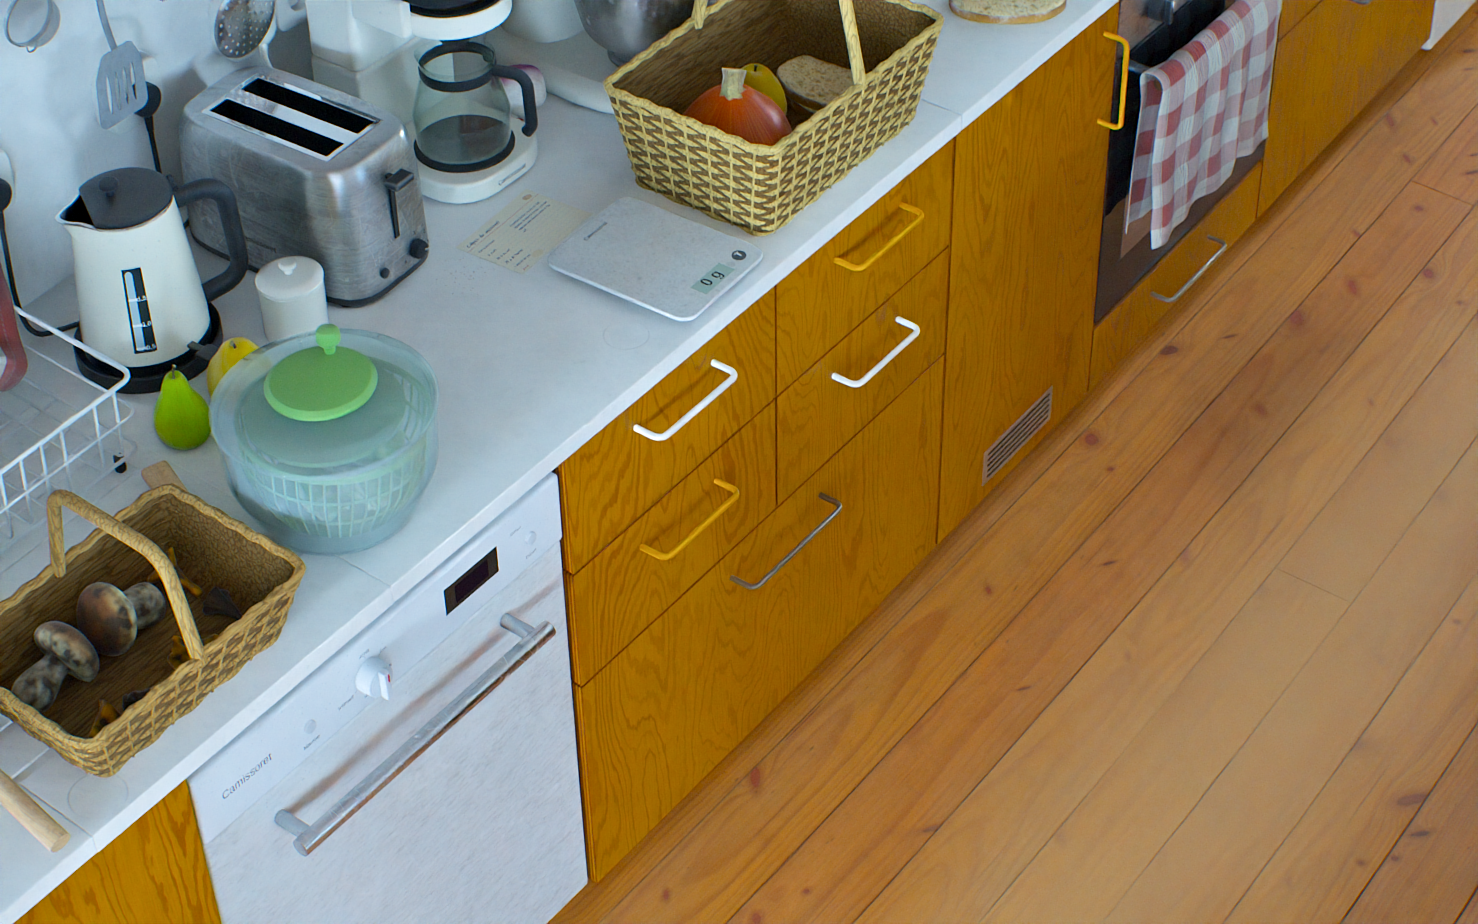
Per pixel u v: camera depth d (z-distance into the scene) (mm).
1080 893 3471
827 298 3268
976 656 3827
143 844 2514
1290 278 4536
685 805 3611
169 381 2807
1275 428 4218
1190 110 3847
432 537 2748
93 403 2733
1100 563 3977
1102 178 3851
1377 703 3730
